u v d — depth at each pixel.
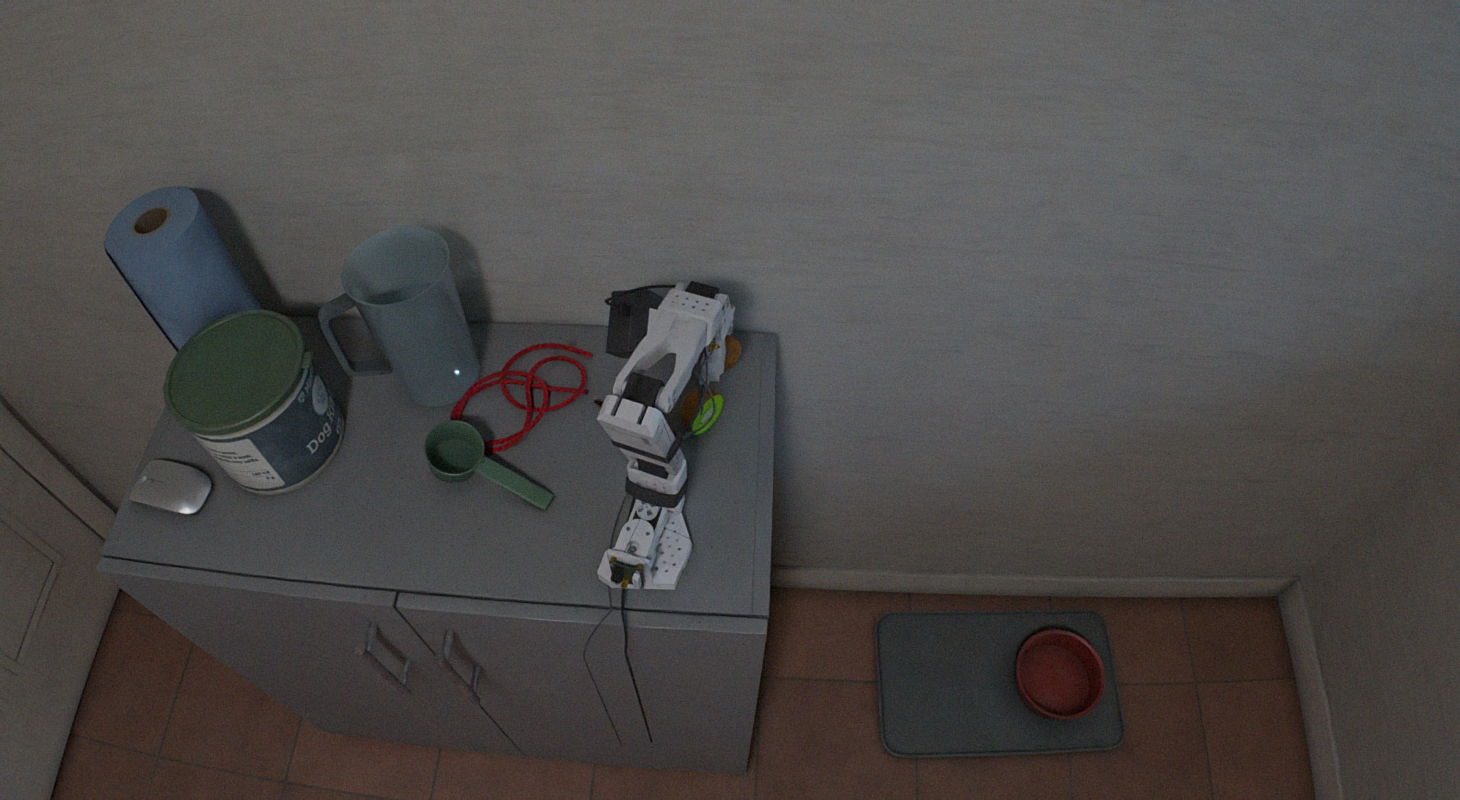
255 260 1.061
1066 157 0.842
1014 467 1.338
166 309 0.904
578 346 1.086
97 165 0.930
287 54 0.802
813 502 1.474
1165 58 0.731
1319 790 1.413
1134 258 0.947
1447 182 0.778
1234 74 0.731
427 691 1.165
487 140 0.885
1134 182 0.857
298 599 0.901
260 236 1.024
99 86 0.832
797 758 1.552
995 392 1.180
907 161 0.868
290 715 1.608
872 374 1.168
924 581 1.688
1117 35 0.720
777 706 1.612
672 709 1.127
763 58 0.783
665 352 0.788
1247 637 1.640
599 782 1.535
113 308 1.163
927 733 1.564
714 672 0.979
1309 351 1.046
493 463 0.950
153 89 0.837
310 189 0.955
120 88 0.835
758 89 0.812
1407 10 0.626
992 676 1.623
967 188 0.890
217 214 0.994
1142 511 1.430
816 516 1.515
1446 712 1.089
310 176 0.938
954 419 1.241
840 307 1.062
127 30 0.773
